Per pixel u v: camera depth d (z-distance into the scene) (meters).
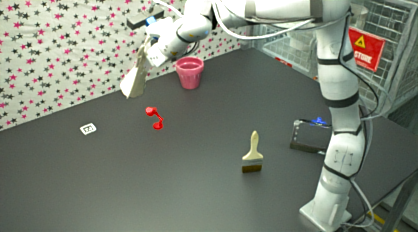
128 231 1.118
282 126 1.552
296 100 1.716
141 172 1.325
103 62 1.659
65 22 1.463
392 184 1.282
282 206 1.200
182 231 1.119
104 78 1.704
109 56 1.662
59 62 1.531
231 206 1.199
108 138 1.482
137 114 1.618
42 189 1.256
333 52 0.852
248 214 1.173
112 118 1.593
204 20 0.850
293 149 1.432
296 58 2.349
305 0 0.765
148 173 1.321
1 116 1.493
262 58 2.065
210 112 1.633
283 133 1.513
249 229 1.126
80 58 1.580
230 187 1.268
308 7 0.770
